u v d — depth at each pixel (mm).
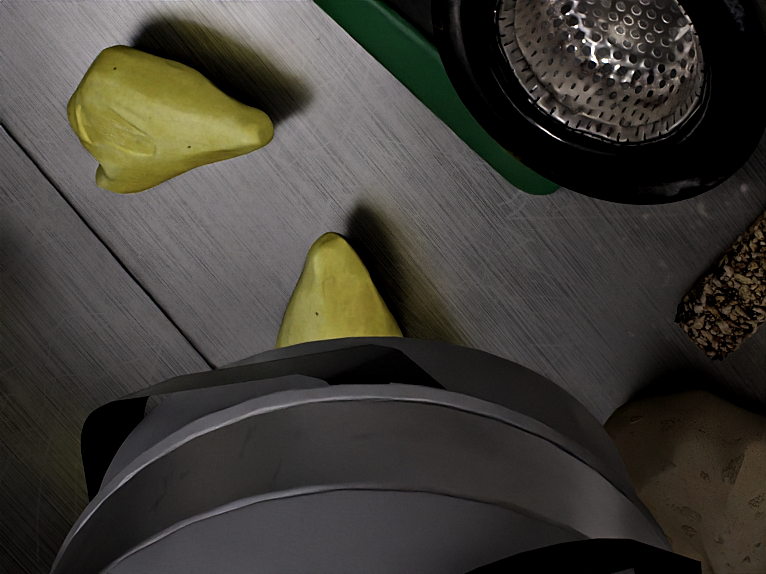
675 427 556
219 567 137
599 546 137
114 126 597
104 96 592
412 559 135
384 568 133
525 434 166
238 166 628
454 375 205
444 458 154
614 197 499
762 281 513
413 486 148
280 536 140
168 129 586
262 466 154
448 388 201
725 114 456
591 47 504
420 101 559
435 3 486
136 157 601
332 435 158
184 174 647
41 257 681
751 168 505
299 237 636
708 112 458
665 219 537
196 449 163
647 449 563
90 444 219
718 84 450
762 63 440
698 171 474
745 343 553
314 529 140
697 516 553
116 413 219
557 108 495
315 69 575
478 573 128
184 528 147
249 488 150
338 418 161
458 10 481
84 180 683
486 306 607
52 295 679
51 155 684
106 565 151
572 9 499
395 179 589
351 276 609
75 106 607
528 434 167
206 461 159
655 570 142
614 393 602
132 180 621
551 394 212
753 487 546
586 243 562
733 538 550
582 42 504
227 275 674
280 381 204
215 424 167
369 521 141
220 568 137
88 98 598
